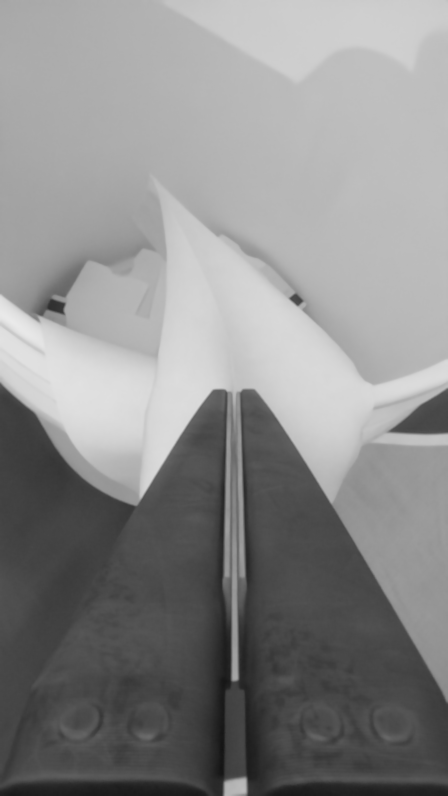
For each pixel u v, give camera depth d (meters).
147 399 0.206
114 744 0.067
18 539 0.535
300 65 0.421
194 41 0.417
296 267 0.583
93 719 0.069
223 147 0.505
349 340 0.525
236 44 0.419
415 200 0.414
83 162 0.477
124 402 0.205
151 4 0.386
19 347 0.240
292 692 0.073
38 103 0.397
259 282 0.240
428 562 0.581
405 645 0.079
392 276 0.452
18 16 0.338
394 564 0.576
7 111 0.374
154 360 0.217
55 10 0.355
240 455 0.129
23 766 0.066
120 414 0.205
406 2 0.353
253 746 0.071
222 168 0.527
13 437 0.562
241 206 0.563
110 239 0.589
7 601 0.518
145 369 0.211
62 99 0.412
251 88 0.449
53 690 0.073
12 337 0.240
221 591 0.094
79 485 0.557
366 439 0.312
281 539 0.100
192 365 0.181
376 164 0.437
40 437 0.566
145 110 0.462
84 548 0.540
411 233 0.424
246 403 0.153
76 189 0.497
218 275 0.233
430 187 0.397
